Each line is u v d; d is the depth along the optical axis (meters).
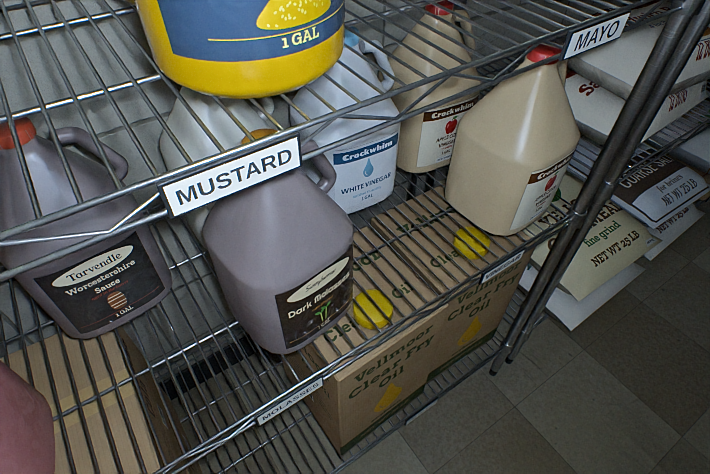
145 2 0.293
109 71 0.638
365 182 0.738
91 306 0.568
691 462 1.135
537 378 1.282
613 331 1.389
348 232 0.531
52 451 0.500
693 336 1.381
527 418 1.205
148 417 0.549
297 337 0.572
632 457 1.142
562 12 1.172
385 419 0.999
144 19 0.308
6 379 0.463
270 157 0.308
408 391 0.973
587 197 0.770
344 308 0.618
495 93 0.649
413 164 0.836
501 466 1.124
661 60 0.589
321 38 0.320
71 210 0.255
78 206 0.257
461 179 0.735
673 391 1.261
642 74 0.614
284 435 1.168
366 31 0.851
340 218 0.525
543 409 1.222
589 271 1.052
